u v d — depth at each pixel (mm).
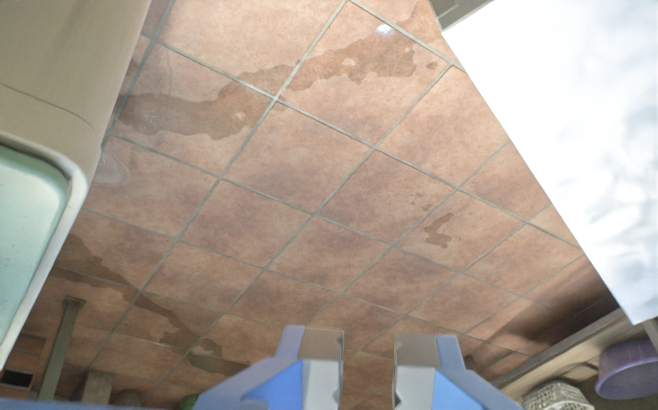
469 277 1893
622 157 402
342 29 1184
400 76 1282
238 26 1163
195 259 1716
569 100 360
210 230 1623
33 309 1848
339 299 1934
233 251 1701
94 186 1464
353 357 2247
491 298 1999
